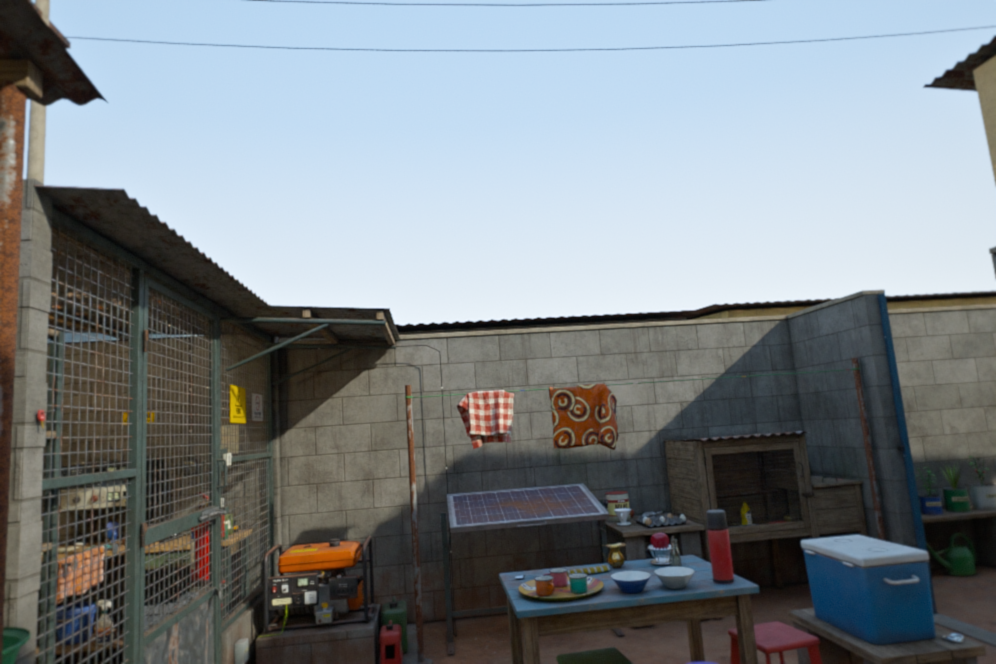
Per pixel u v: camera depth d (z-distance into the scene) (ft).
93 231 7.336
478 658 12.544
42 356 6.099
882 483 13.975
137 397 8.230
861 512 14.552
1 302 4.009
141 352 8.401
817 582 9.030
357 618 12.813
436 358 16.106
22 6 3.942
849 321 14.782
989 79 10.861
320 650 11.964
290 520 15.134
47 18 23.024
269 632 12.281
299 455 15.386
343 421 15.620
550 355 16.435
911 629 7.998
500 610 13.722
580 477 16.031
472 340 16.277
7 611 5.516
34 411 5.910
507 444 15.963
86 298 11.187
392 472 15.557
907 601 8.039
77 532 14.303
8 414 3.958
